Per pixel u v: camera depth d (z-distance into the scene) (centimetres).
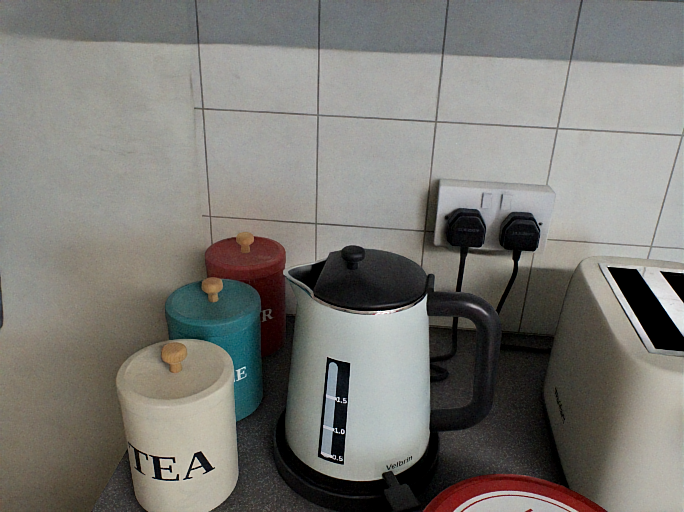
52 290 94.0
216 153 81.2
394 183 80.6
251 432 68.2
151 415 51.5
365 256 56.1
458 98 75.1
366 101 76.3
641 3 68.6
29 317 96.7
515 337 87.8
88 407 103.8
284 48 74.5
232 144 80.4
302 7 72.2
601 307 58.4
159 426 52.1
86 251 90.4
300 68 75.3
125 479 61.4
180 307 65.8
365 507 58.0
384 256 59.6
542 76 73.0
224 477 58.1
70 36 76.9
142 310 94.1
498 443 67.9
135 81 78.6
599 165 77.0
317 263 60.4
